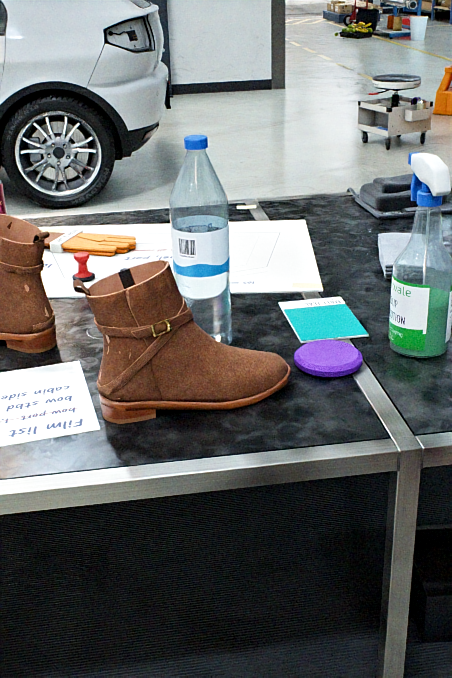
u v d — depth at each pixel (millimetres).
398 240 1654
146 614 1481
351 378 1195
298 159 5897
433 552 1599
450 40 12346
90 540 1670
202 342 1101
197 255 1211
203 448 1041
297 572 1566
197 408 1118
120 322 1041
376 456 1022
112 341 1059
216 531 1684
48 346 1307
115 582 1557
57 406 1147
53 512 1758
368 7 15244
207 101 8199
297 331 1333
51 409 1140
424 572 1549
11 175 4811
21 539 1681
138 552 1633
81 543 1663
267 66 8649
